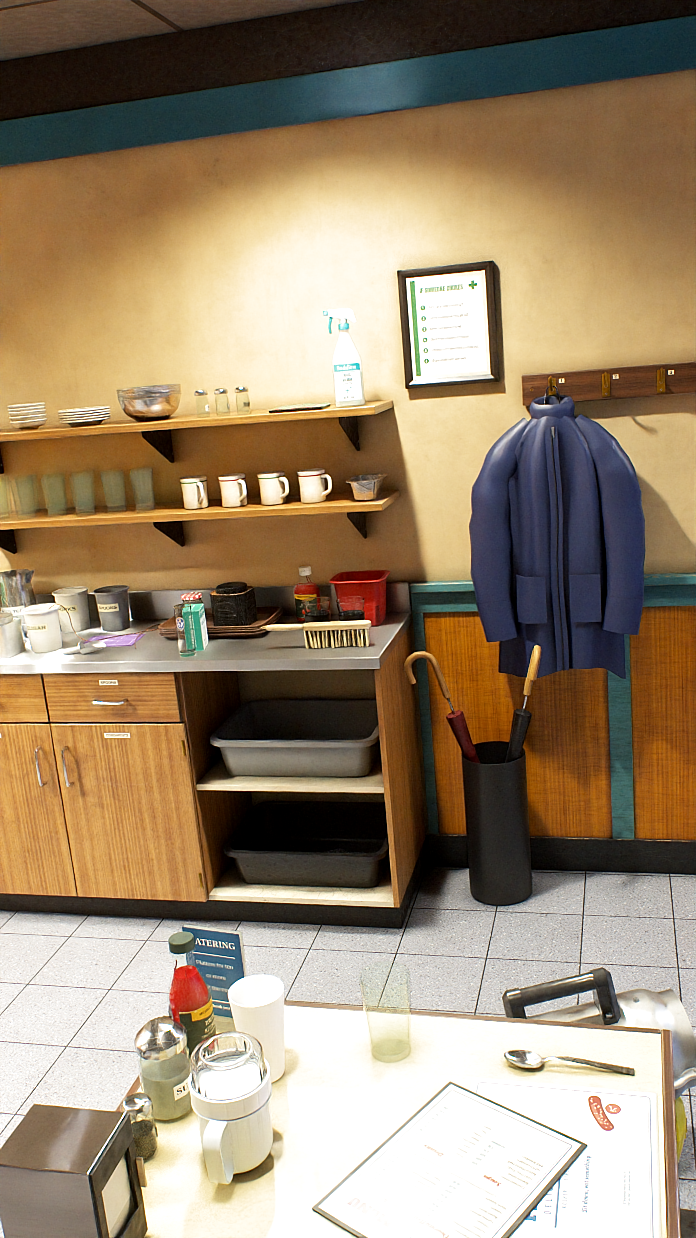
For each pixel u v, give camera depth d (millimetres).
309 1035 1669
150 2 2971
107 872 3502
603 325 3205
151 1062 1527
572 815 3605
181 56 3273
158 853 3439
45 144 3430
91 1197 1194
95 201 3460
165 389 3349
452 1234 1272
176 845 3416
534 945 3229
